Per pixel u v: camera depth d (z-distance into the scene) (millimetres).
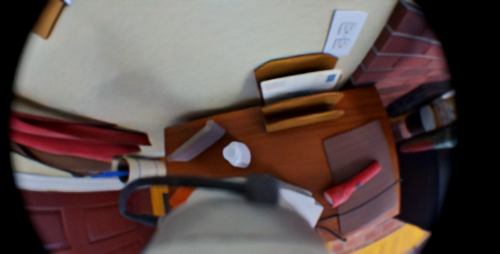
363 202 242
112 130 419
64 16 61
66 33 83
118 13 105
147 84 266
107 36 129
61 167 287
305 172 311
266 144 352
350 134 293
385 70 228
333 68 264
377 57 185
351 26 150
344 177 275
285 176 322
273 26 175
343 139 296
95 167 436
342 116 312
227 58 239
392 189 217
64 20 65
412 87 304
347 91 319
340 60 250
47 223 251
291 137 339
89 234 528
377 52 179
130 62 194
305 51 229
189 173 389
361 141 279
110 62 176
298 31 183
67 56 117
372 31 151
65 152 243
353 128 297
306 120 291
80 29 94
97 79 200
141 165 1026
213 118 406
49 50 82
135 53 180
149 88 282
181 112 437
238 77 301
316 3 129
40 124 152
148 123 480
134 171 933
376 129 270
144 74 234
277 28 179
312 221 218
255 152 355
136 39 155
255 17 159
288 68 265
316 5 132
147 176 52
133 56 184
